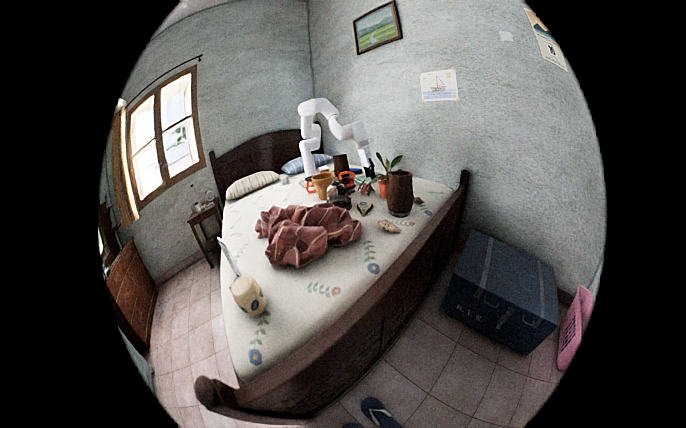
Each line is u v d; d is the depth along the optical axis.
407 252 0.442
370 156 0.852
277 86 1.513
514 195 0.667
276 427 0.289
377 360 0.602
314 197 1.023
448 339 0.621
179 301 0.777
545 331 0.195
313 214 0.571
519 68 0.305
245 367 0.225
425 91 0.910
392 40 0.847
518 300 0.382
